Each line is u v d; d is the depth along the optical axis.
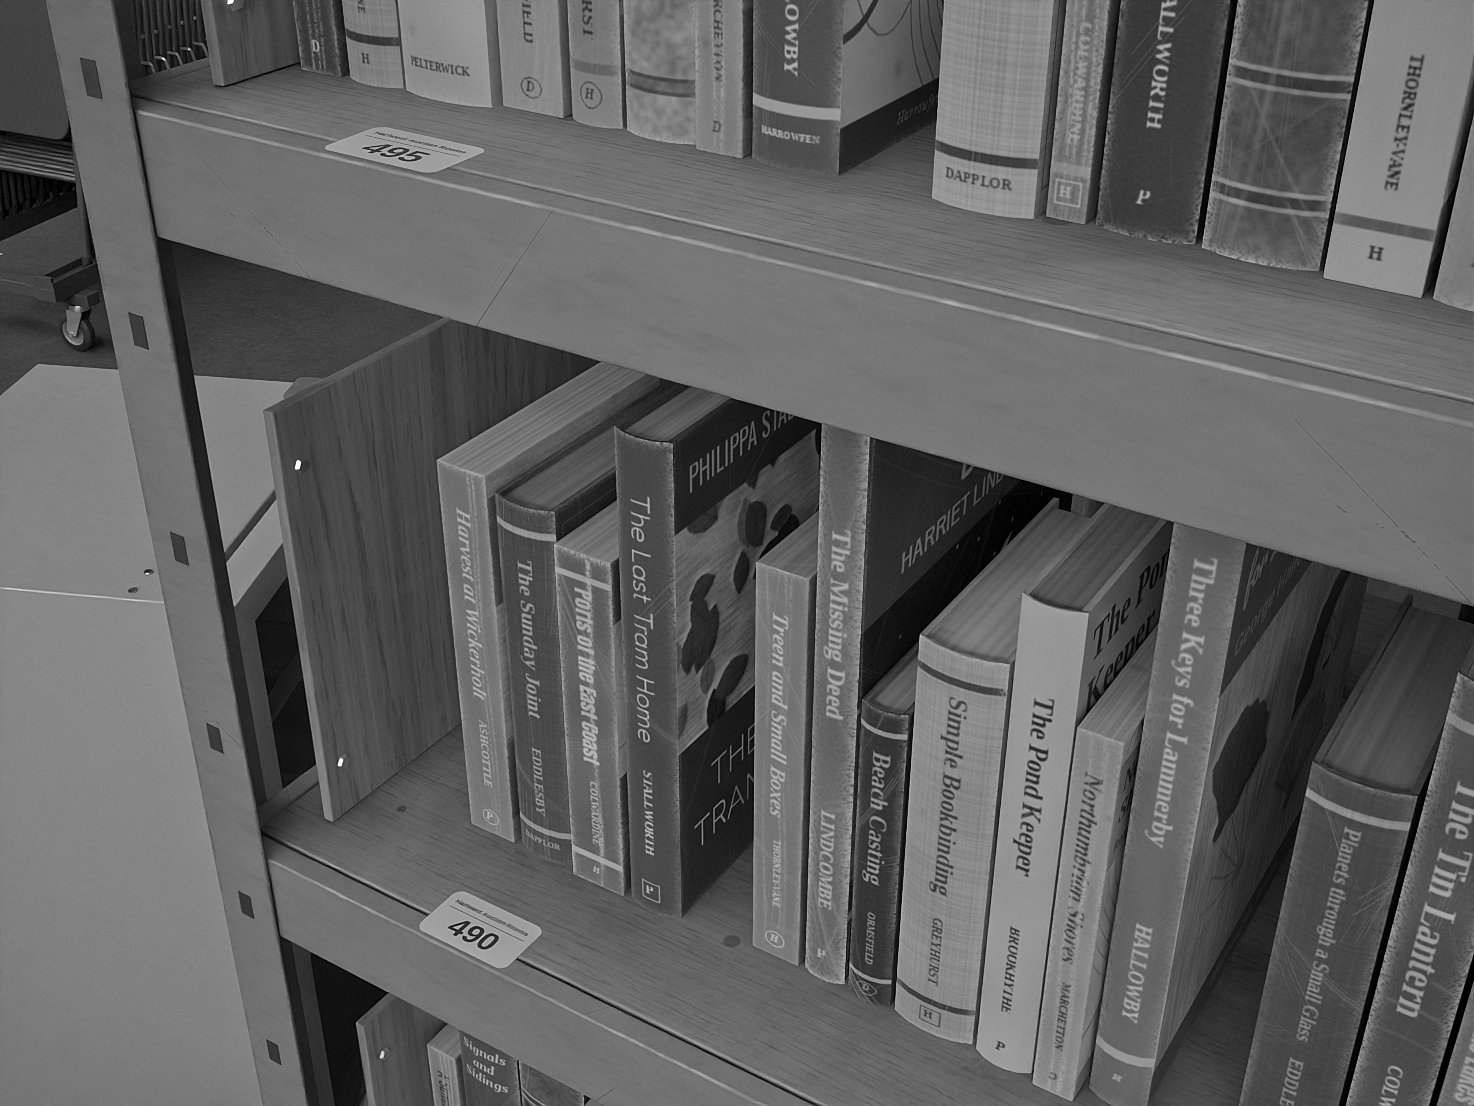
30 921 1.902
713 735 0.760
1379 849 0.572
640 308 0.546
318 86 0.660
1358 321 0.471
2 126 4.090
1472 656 0.539
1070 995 0.668
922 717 0.654
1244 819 0.695
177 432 0.703
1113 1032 0.675
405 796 0.857
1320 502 0.450
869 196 0.556
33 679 1.723
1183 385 0.457
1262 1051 0.638
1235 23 0.484
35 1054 2.015
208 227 0.642
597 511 0.744
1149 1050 0.672
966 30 0.520
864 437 0.614
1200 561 0.563
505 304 0.577
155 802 1.782
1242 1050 0.717
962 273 0.500
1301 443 0.446
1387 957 0.590
